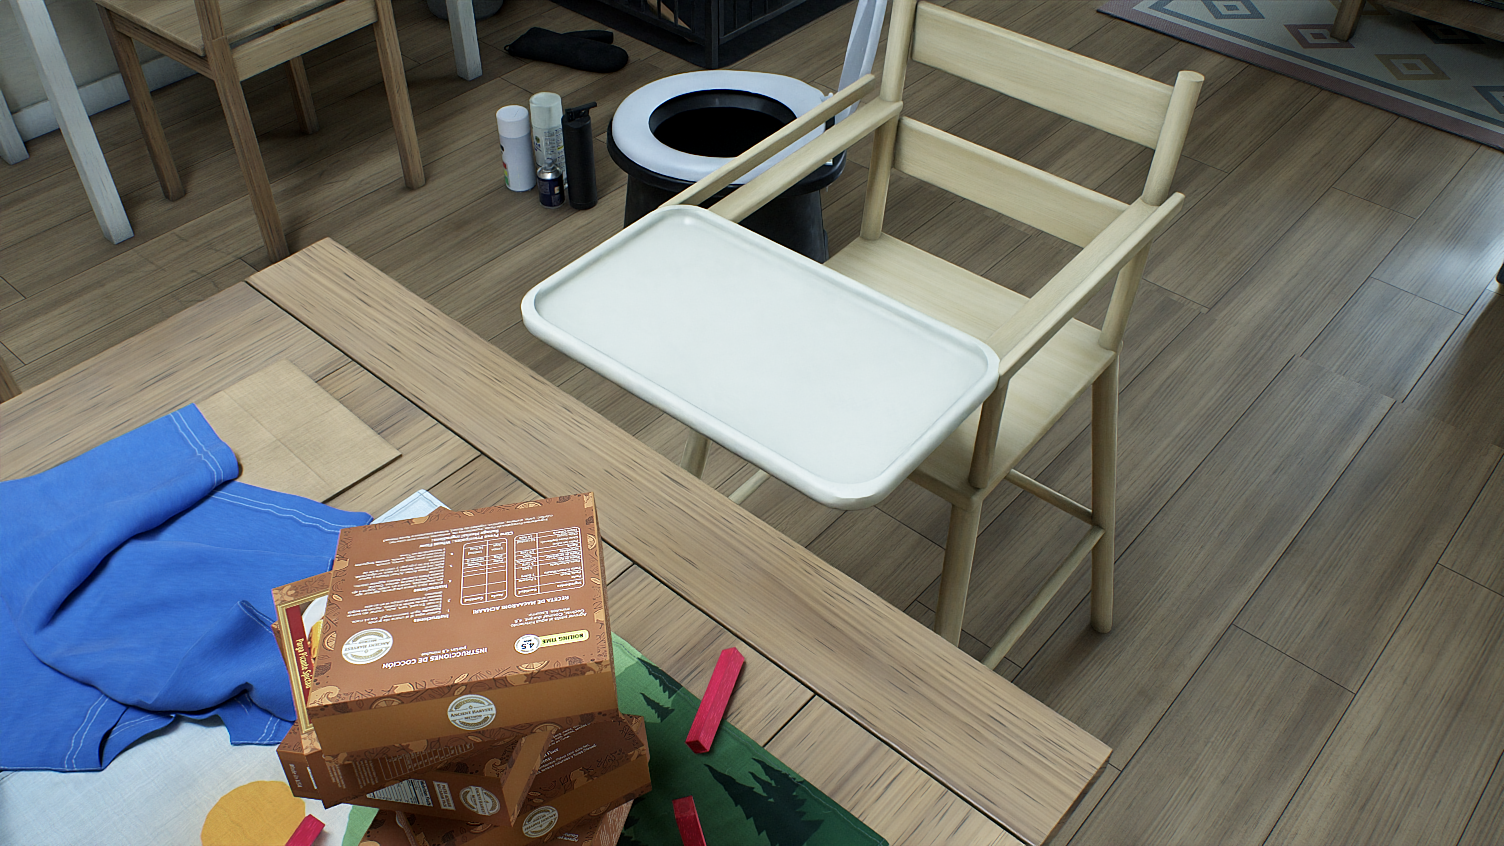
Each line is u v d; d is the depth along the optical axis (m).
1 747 0.839
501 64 3.111
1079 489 2.069
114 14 2.359
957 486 1.275
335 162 2.773
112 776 0.826
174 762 0.835
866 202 1.562
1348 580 1.933
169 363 1.132
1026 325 1.168
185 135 2.850
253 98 2.976
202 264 2.494
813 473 1.011
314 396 1.096
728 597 0.944
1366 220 2.654
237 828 0.801
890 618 0.931
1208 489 2.072
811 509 2.030
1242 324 2.392
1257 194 2.722
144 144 2.820
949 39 1.402
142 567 0.934
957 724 0.865
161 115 2.914
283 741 0.668
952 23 1.389
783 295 1.181
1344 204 2.697
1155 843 1.611
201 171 2.741
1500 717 1.755
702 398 1.075
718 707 0.857
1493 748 1.718
